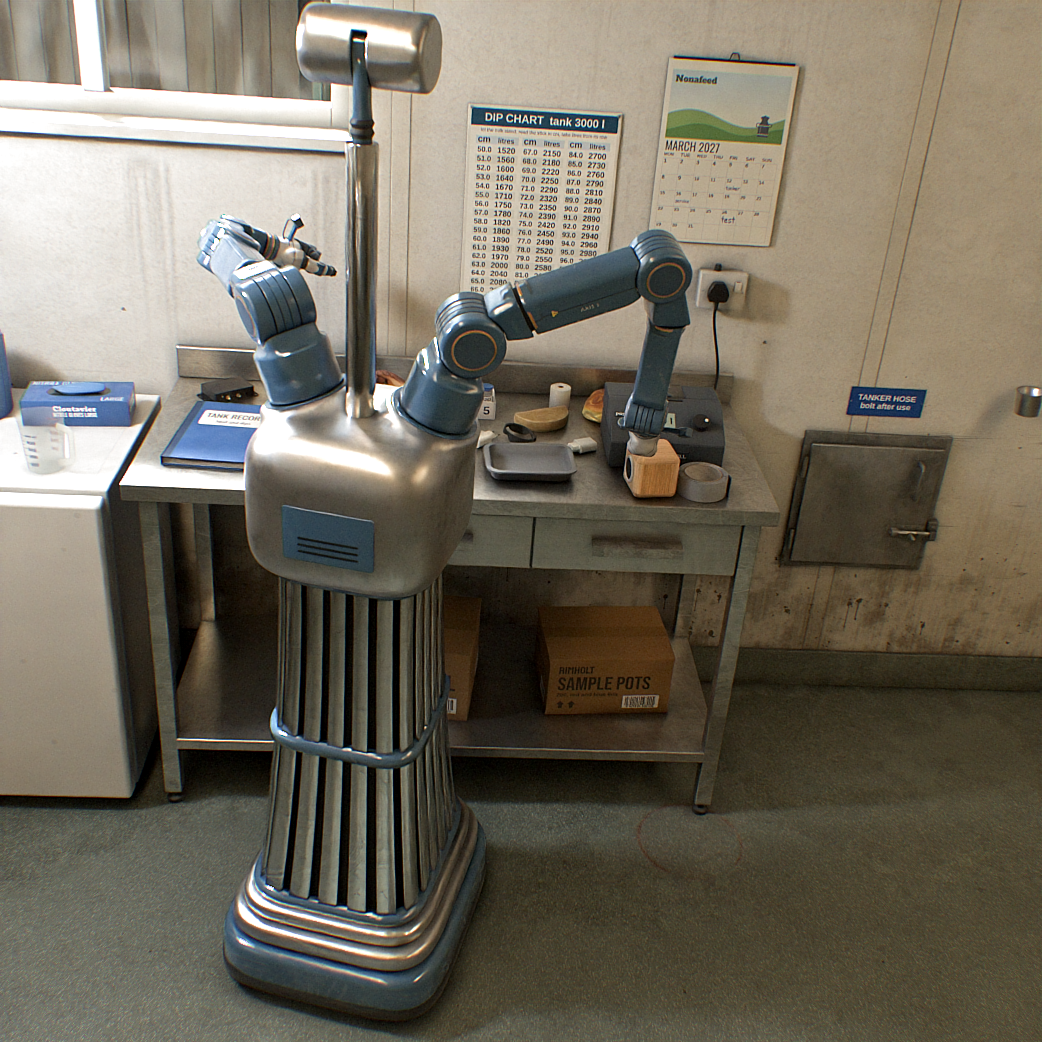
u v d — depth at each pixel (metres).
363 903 2.404
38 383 2.902
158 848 2.850
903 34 2.757
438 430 2.070
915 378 3.165
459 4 2.685
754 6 2.714
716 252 2.980
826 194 2.924
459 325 1.974
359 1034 2.446
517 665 3.251
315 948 2.416
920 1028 2.556
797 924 2.784
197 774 3.081
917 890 2.905
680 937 2.726
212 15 6.453
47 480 2.620
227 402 2.918
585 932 2.719
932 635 3.561
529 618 3.469
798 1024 2.543
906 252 3.002
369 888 2.417
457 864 2.622
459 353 1.999
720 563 2.713
